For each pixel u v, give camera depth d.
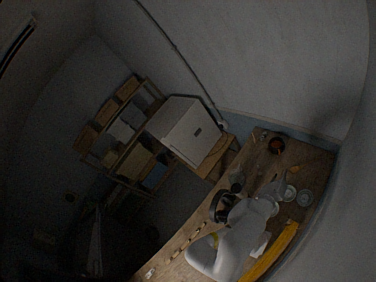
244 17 0.352
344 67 0.220
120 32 0.924
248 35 0.416
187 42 0.666
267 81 0.562
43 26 0.313
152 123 1.328
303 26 0.236
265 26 0.334
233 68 0.644
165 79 1.319
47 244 1.078
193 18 0.483
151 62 1.158
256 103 0.758
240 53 0.528
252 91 0.697
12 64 0.244
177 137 1.115
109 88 1.658
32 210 1.075
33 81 0.672
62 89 1.216
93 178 1.856
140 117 1.808
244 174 0.809
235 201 0.739
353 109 0.281
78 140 1.307
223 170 1.710
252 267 0.425
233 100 0.900
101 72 1.502
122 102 1.604
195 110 1.139
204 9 0.408
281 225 0.479
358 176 0.158
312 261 0.154
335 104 0.350
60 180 1.471
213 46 0.589
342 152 0.379
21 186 0.933
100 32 1.116
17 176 0.877
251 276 0.280
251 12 0.316
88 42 1.206
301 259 0.222
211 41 0.565
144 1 0.483
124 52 1.298
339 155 0.407
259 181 0.729
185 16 0.492
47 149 1.256
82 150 1.370
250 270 0.418
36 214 1.133
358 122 0.236
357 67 0.174
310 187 0.529
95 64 1.404
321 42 0.231
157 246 1.509
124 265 0.912
